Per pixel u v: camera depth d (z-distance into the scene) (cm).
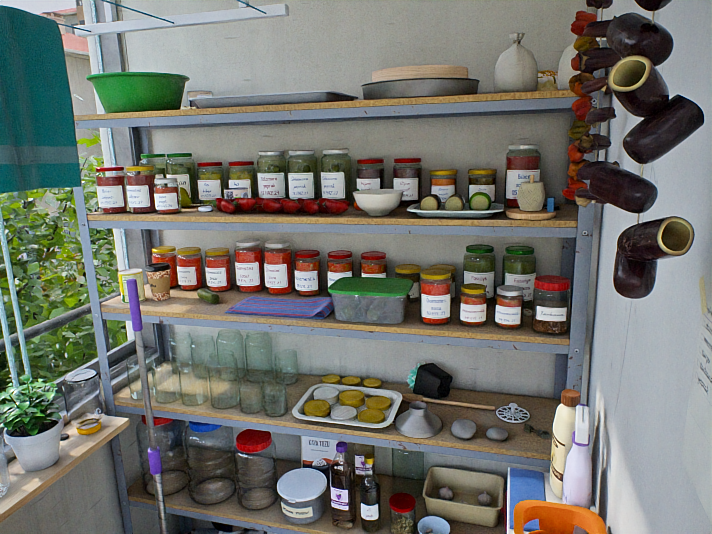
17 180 116.9
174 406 177.1
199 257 191.0
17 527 154.3
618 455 100.6
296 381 192.6
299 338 197.8
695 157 64.4
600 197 60.5
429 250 176.6
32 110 125.5
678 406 67.3
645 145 55.2
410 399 175.8
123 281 176.2
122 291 177.5
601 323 123.8
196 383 193.5
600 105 121.2
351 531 170.5
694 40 66.4
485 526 170.8
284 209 154.9
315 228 147.7
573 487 110.5
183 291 190.5
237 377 197.4
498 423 160.5
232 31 178.0
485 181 155.3
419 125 168.3
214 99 148.5
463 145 166.0
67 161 133.3
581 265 130.3
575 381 137.2
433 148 168.7
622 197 57.8
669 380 71.3
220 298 180.6
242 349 205.8
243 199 158.7
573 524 109.0
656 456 76.0
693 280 63.5
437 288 145.7
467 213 136.8
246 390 186.8
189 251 187.9
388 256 181.0
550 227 130.6
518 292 141.5
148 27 136.3
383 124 171.3
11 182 115.4
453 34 159.5
